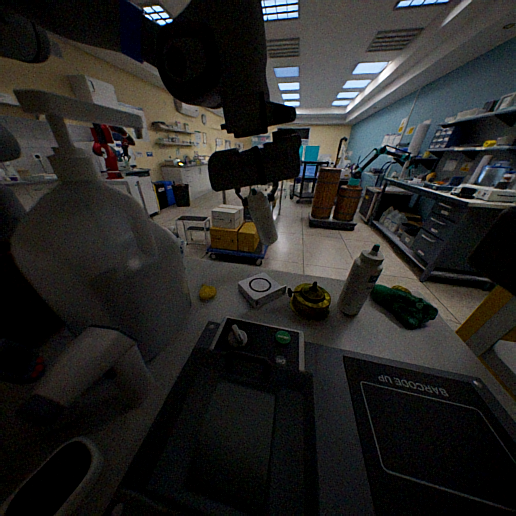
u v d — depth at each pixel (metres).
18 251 0.218
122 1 0.304
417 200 3.149
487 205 1.533
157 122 4.023
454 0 2.124
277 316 0.412
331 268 2.226
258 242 2.419
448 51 2.431
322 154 9.080
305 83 4.819
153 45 0.344
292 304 0.437
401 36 2.784
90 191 0.231
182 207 4.408
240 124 0.310
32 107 0.185
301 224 3.578
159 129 4.270
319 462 0.215
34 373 0.195
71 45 2.522
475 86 2.423
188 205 4.459
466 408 0.263
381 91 4.479
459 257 1.842
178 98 0.307
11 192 0.518
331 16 2.452
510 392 0.848
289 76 4.385
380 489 0.197
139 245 0.259
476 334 0.381
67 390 0.156
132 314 0.255
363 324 0.399
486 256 0.145
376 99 4.732
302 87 5.118
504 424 0.250
